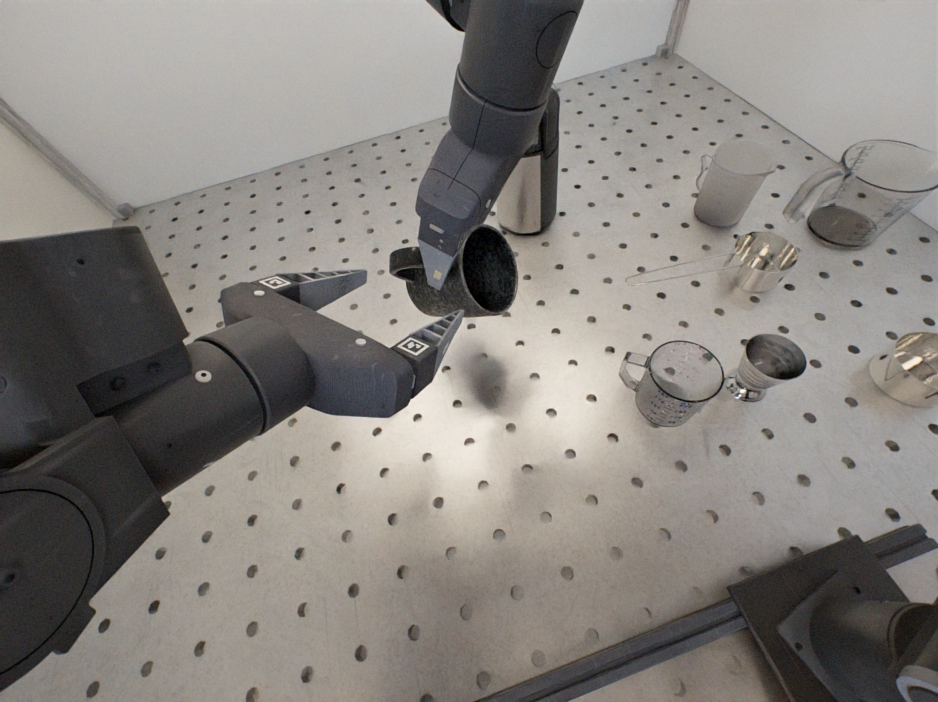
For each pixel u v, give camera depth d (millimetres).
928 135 509
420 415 487
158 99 666
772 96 688
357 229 677
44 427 118
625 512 397
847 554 336
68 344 128
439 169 245
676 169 662
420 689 343
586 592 366
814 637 303
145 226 755
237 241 698
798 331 480
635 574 369
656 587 362
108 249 137
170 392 160
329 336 221
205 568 416
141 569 423
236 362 186
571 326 522
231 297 238
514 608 366
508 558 388
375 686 348
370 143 817
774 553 365
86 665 382
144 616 399
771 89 686
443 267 311
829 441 410
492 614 365
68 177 697
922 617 243
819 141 639
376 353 218
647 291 537
